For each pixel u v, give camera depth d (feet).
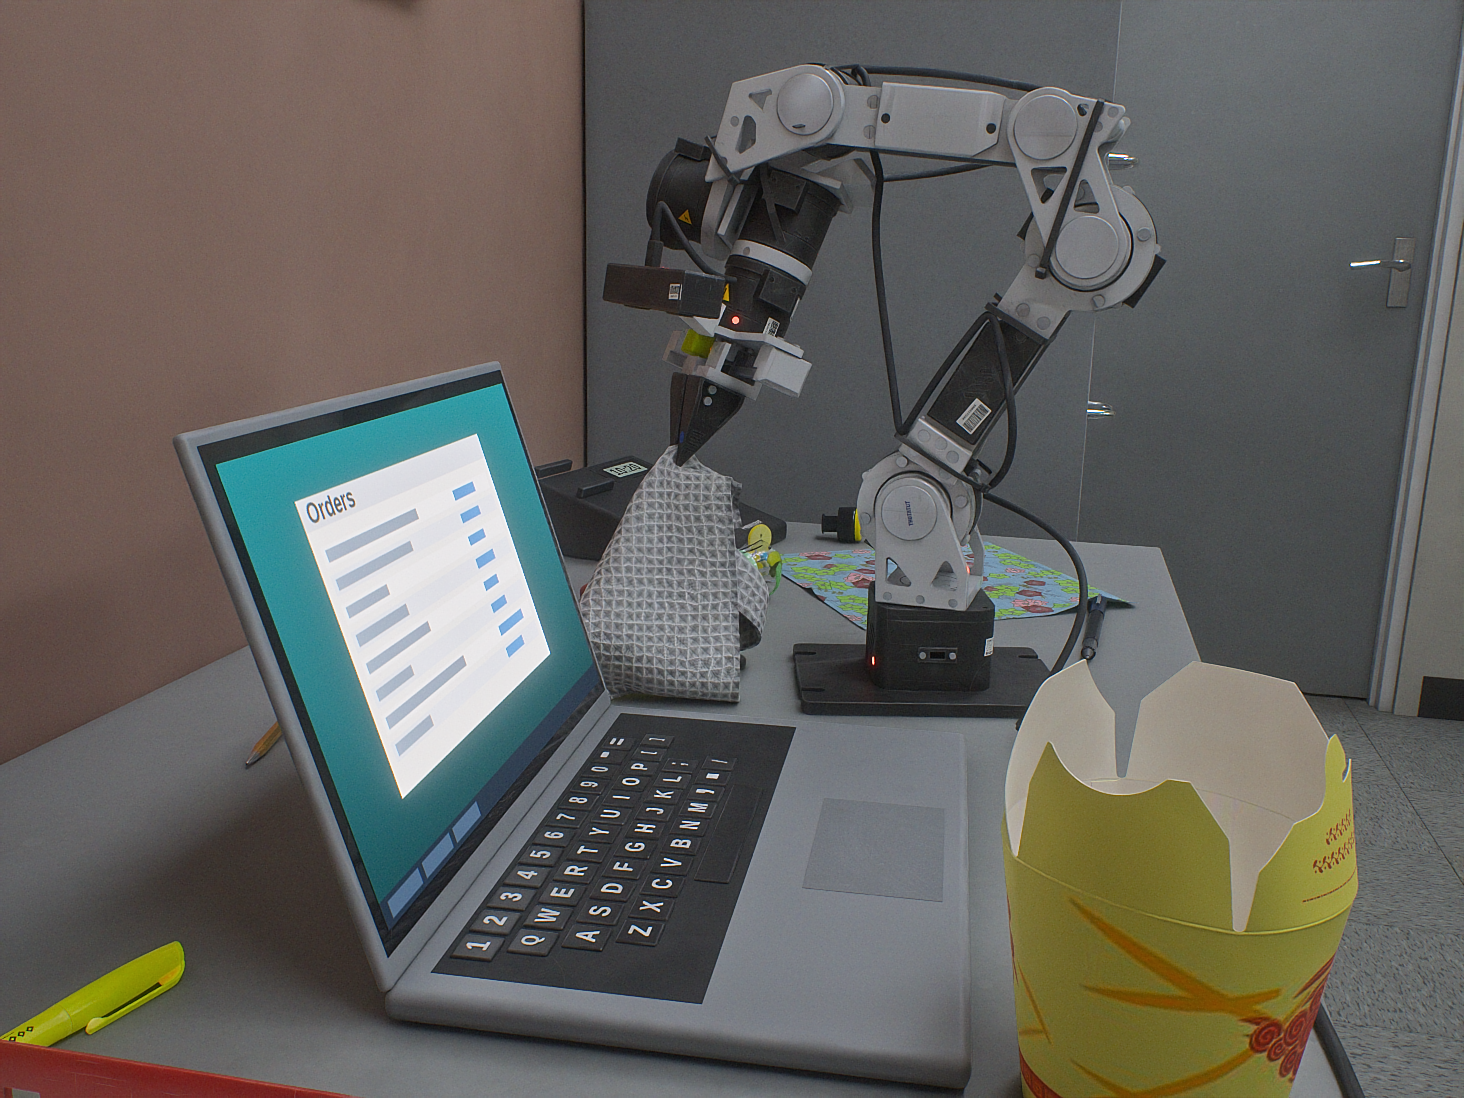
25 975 1.731
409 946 1.685
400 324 3.835
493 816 2.008
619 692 2.833
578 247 5.223
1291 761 1.502
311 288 3.360
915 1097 1.519
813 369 5.132
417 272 3.914
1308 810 1.484
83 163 2.543
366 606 1.794
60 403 2.531
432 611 1.982
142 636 2.817
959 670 2.822
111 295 2.646
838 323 5.068
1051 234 2.540
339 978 1.739
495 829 2.006
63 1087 1.231
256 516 1.593
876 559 2.809
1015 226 4.831
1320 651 10.099
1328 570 9.951
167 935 1.837
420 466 2.068
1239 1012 1.287
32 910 1.898
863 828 2.102
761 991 1.636
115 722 2.638
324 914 1.904
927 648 2.805
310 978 1.738
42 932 1.839
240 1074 1.535
